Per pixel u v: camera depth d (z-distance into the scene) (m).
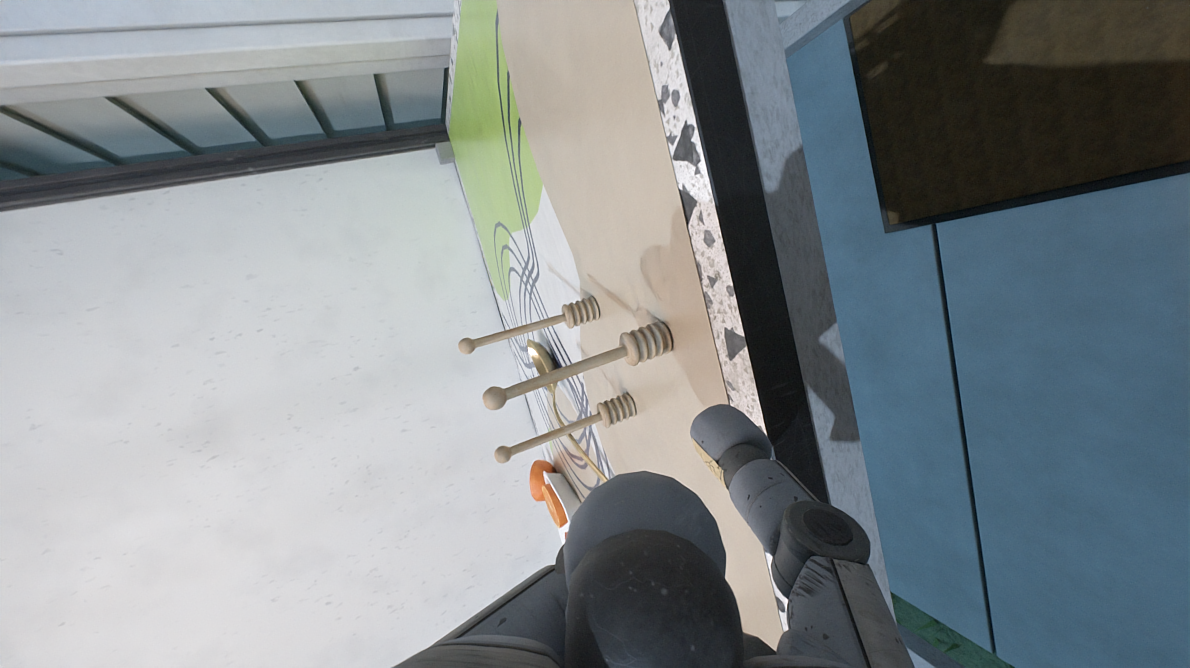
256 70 0.604
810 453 0.205
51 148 0.665
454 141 0.718
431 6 0.606
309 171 0.720
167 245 0.652
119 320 0.632
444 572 0.809
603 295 0.322
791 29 0.687
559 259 0.392
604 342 0.350
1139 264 0.574
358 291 0.747
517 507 0.861
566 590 0.095
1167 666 0.669
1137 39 0.516
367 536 0.760
